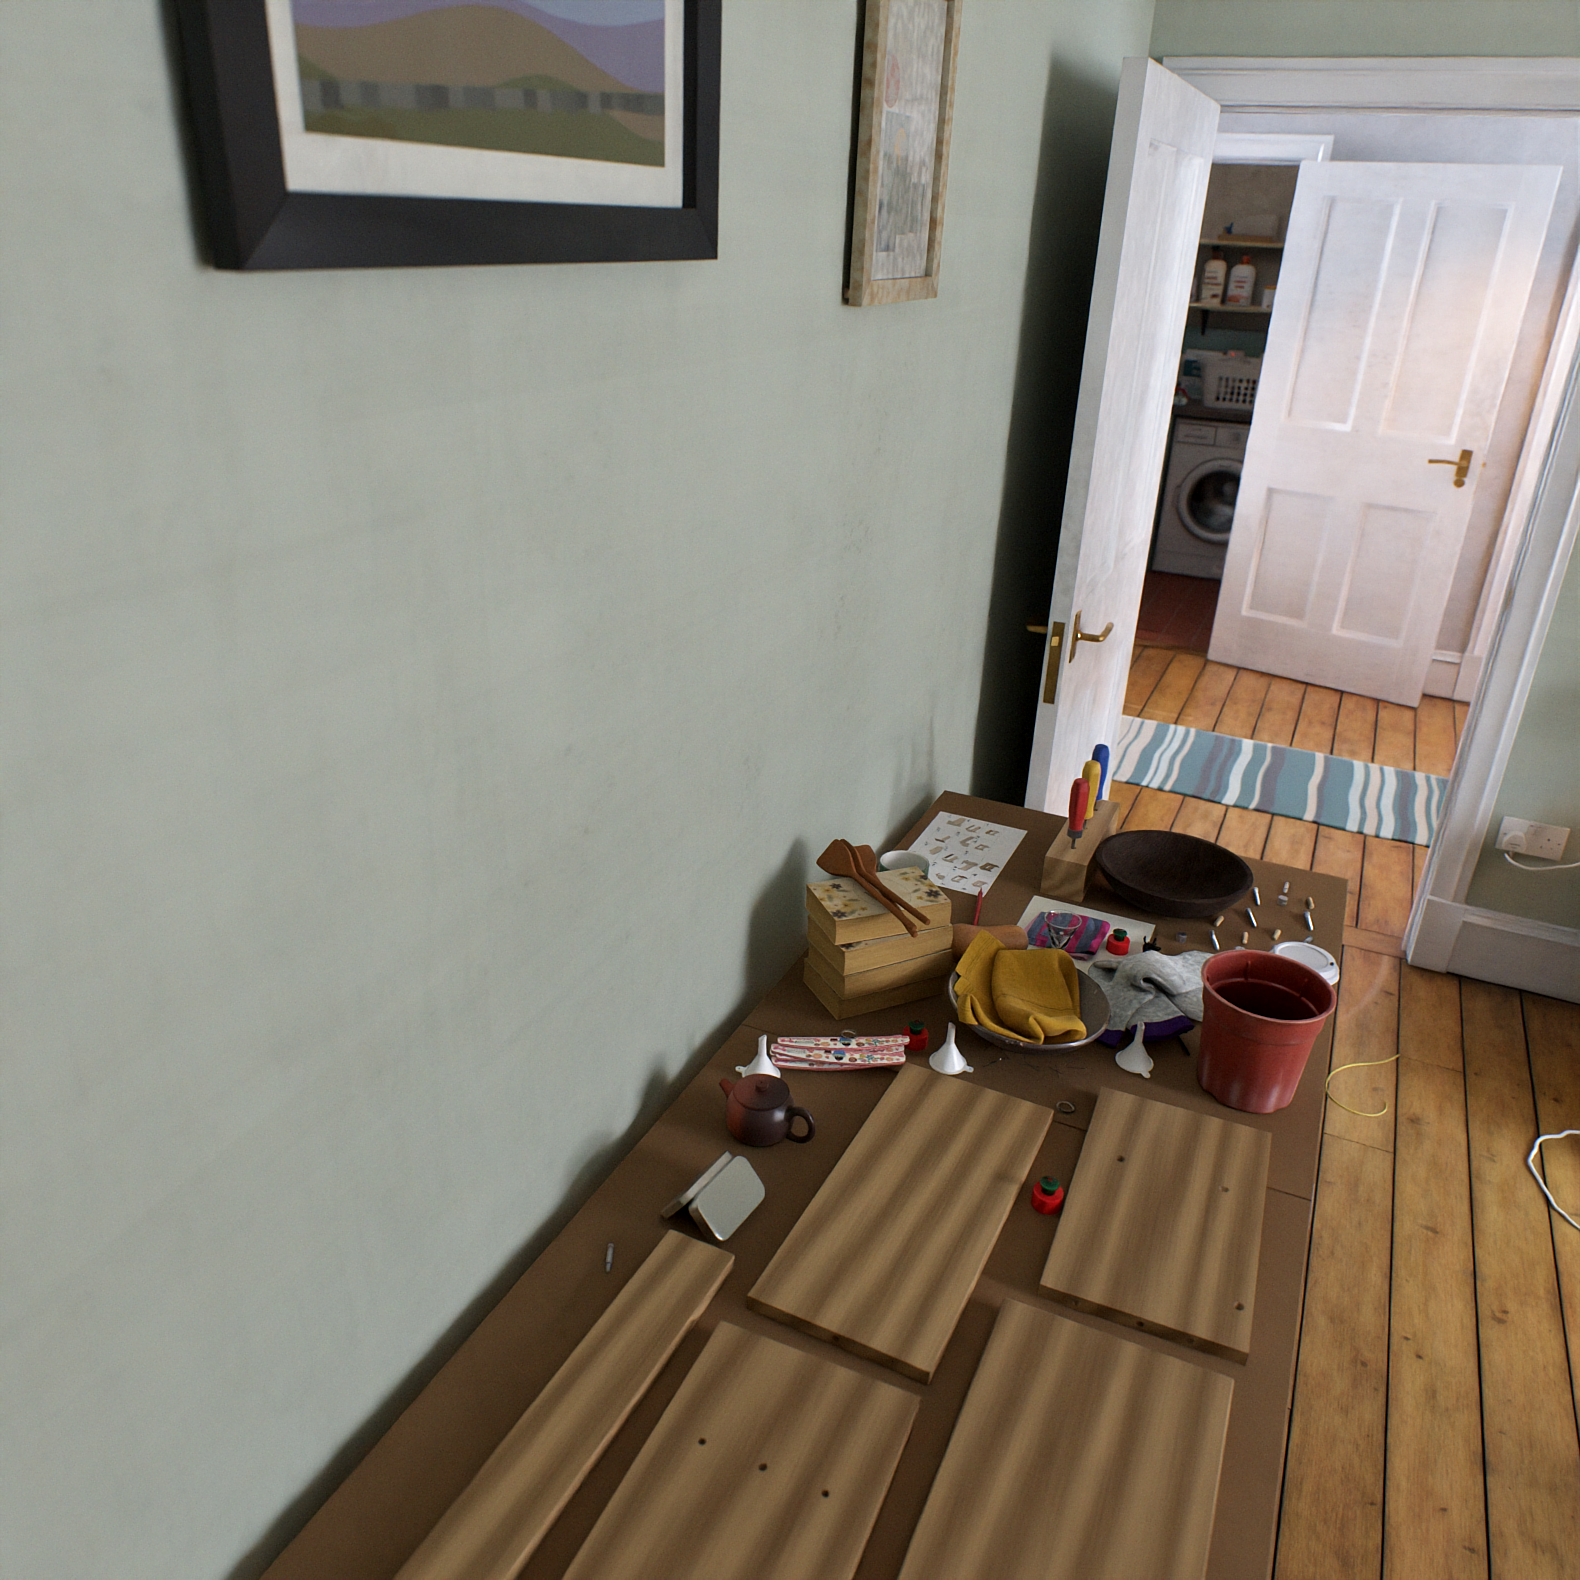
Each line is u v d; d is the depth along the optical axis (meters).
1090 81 2.478
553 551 1.146
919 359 1.921
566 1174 1.426
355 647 0.939
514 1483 1.084
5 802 0.709
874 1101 1.601
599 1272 1.325
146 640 0.772
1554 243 4.649
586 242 1.038
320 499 0.876
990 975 1.770
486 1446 1.135
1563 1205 2.552
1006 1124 1.544
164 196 0.720
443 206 0.879
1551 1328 2.261
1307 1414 2.073
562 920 1.299
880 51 1.489
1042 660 3.226
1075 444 2.384
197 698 0.816
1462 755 3.195
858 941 1.719
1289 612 5.413
